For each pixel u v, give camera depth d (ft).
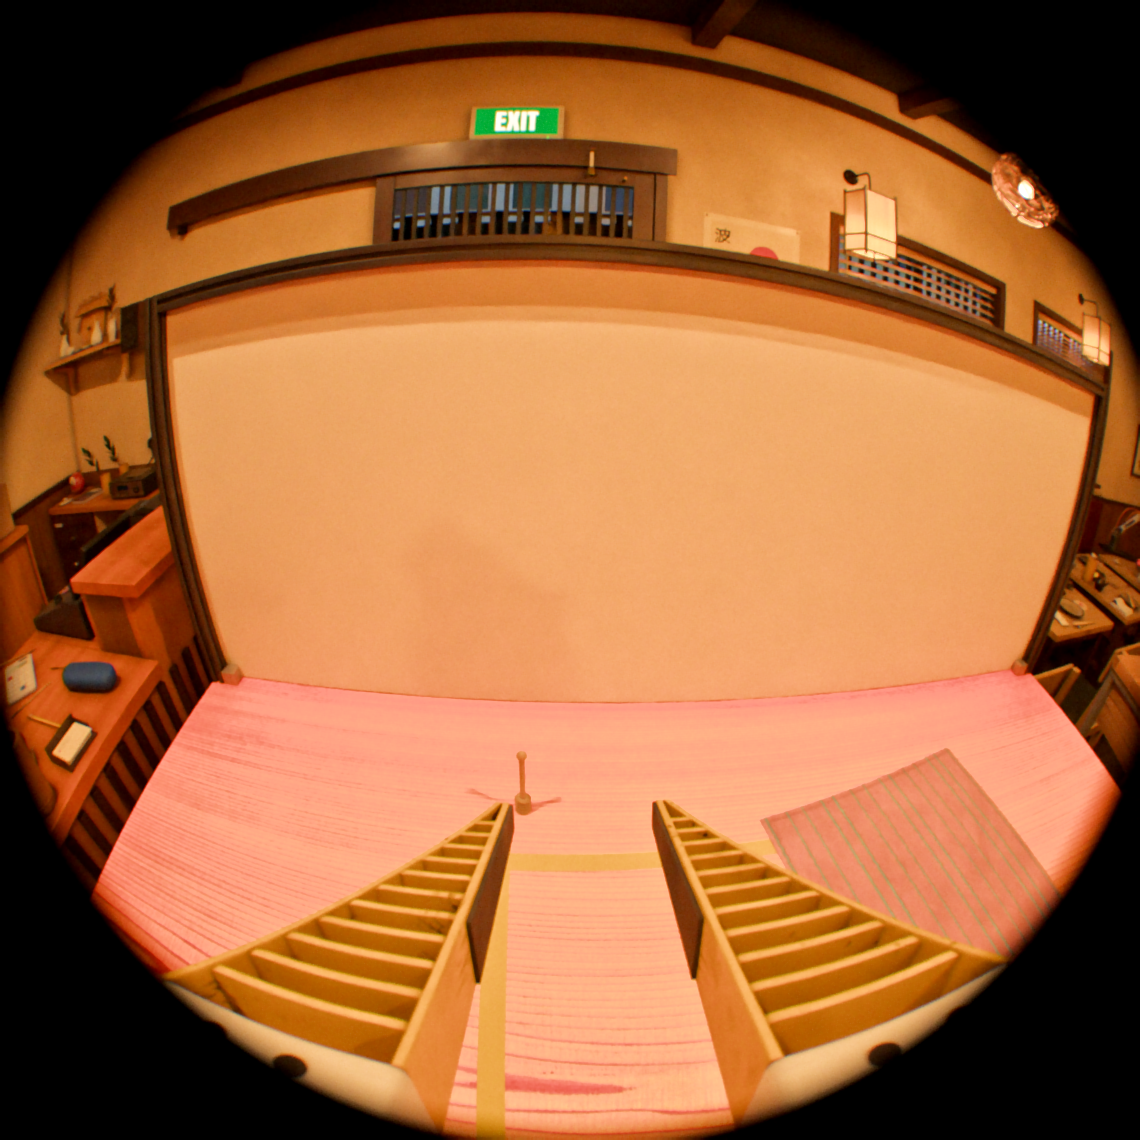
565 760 2.437
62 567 5.930
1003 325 6.358
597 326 2.030
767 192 5.634
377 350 2.032
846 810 2.079
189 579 2.347
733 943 0.229
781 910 0.257
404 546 2.413
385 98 4.690
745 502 2.365
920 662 2.833
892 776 2.233
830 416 2.194
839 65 4.380
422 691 2.774
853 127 5.049
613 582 2.518
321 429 2.162
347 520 2.349
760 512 2.387
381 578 2.480
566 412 2.180
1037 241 5.566
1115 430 7.282
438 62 4.505
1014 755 2.189
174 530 2.248
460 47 4.373
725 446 2.253
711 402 2.171
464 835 0.396
